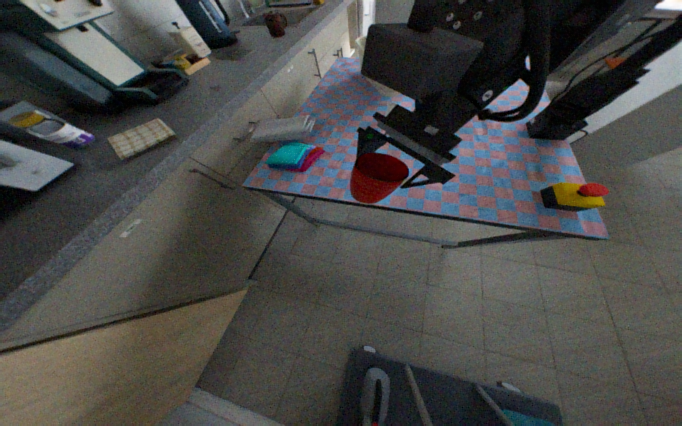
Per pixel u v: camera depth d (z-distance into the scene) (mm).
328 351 883
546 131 492
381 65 84
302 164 520
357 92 739
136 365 541
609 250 1016
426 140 166
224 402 808
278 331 943
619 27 123
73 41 476
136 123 538
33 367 357
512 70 138
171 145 466
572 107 443
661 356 781
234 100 577
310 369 854
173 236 544
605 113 1011
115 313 459
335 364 855
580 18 103
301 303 1003
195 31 724
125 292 467
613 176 1260
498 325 882
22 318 330
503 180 460
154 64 702
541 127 487
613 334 831
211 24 752
